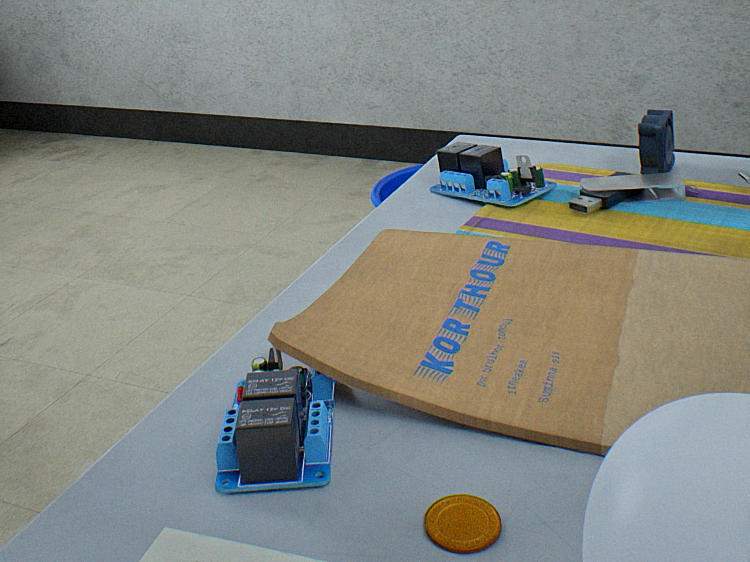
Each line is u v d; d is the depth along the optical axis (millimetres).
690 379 387
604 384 389
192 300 2115
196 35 3049
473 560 318
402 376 396
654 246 502
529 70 2564
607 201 545
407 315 445
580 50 2490
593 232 523
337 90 2850
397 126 2781
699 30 2349
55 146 3261
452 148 608
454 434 377
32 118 3448
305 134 2929
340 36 2808
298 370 385
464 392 388
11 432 1732
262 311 482
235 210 2570
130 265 2315
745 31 2303
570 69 2512
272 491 357
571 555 317
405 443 375
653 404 376
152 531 345
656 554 166
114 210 2658
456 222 559
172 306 2099
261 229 2436
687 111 2400
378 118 2805
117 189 2810
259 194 2661
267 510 348
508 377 397
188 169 2910
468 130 2680
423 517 337
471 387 391
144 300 2139
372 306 453
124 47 3195
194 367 1861
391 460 366
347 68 2819
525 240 511
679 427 180
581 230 526
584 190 556
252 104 3002
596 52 2472
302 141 2939
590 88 2499
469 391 389
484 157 586
